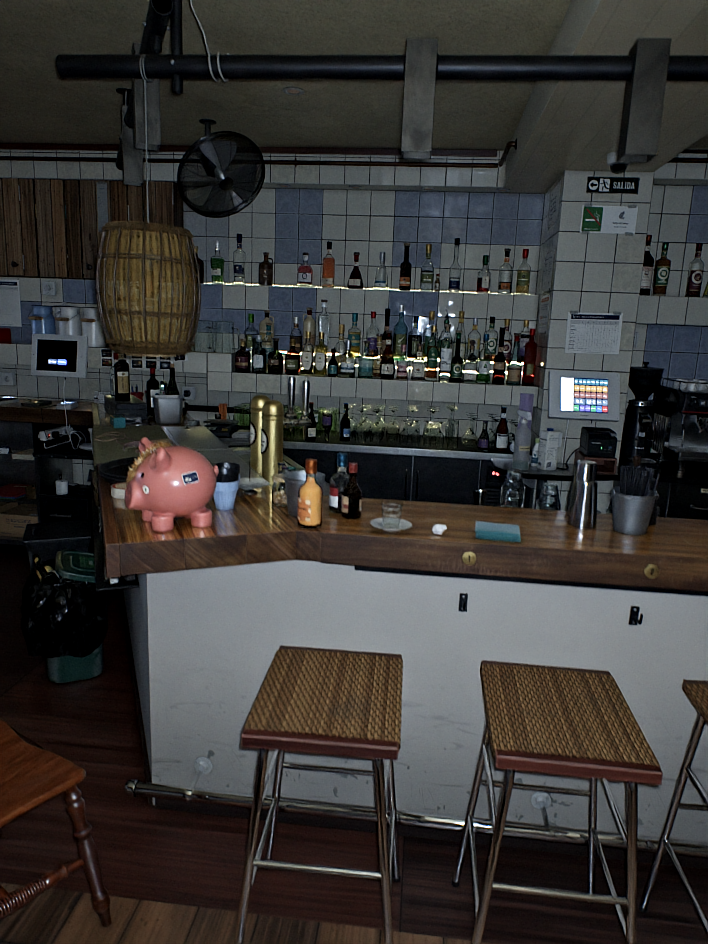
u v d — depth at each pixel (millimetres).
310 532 1867
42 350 4038
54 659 2892
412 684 2025
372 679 1696
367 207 4182
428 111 1803
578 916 1851
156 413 3685
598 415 3547
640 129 1759
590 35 1927
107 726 2630
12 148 4169
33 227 4262
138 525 1857
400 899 1883
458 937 1772
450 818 1937
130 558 1718
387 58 1801
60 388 4628
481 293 4071
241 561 1830
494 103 3115
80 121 3662
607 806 2039
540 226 4099
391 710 1559
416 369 3917
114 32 2514
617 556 1791
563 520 2084
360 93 3055
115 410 3753
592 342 3630
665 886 1965
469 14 2260
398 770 2089
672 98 2397
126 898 1850
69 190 4193
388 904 1518
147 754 2343
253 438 2776
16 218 4263
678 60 1730
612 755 1417
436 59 1776
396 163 3930
